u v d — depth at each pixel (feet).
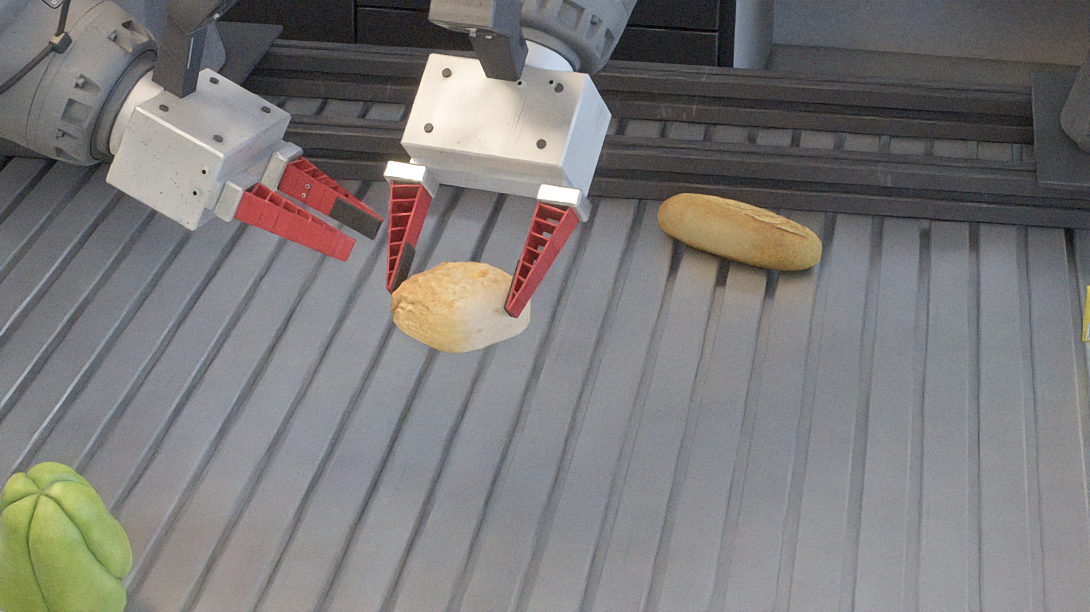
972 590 5.668
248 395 6.455
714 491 5.964
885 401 6.407
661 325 6.887
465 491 5.937
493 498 5.999
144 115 5.587
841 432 6.249
